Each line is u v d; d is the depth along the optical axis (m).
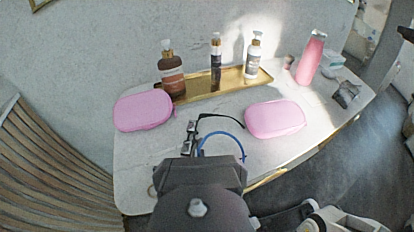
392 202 0.526
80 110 0.484
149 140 0.345
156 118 0.353
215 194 0.092
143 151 0.325
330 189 0.914
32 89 0.306
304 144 0.314
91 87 0.441
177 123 0.378
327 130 0.334
